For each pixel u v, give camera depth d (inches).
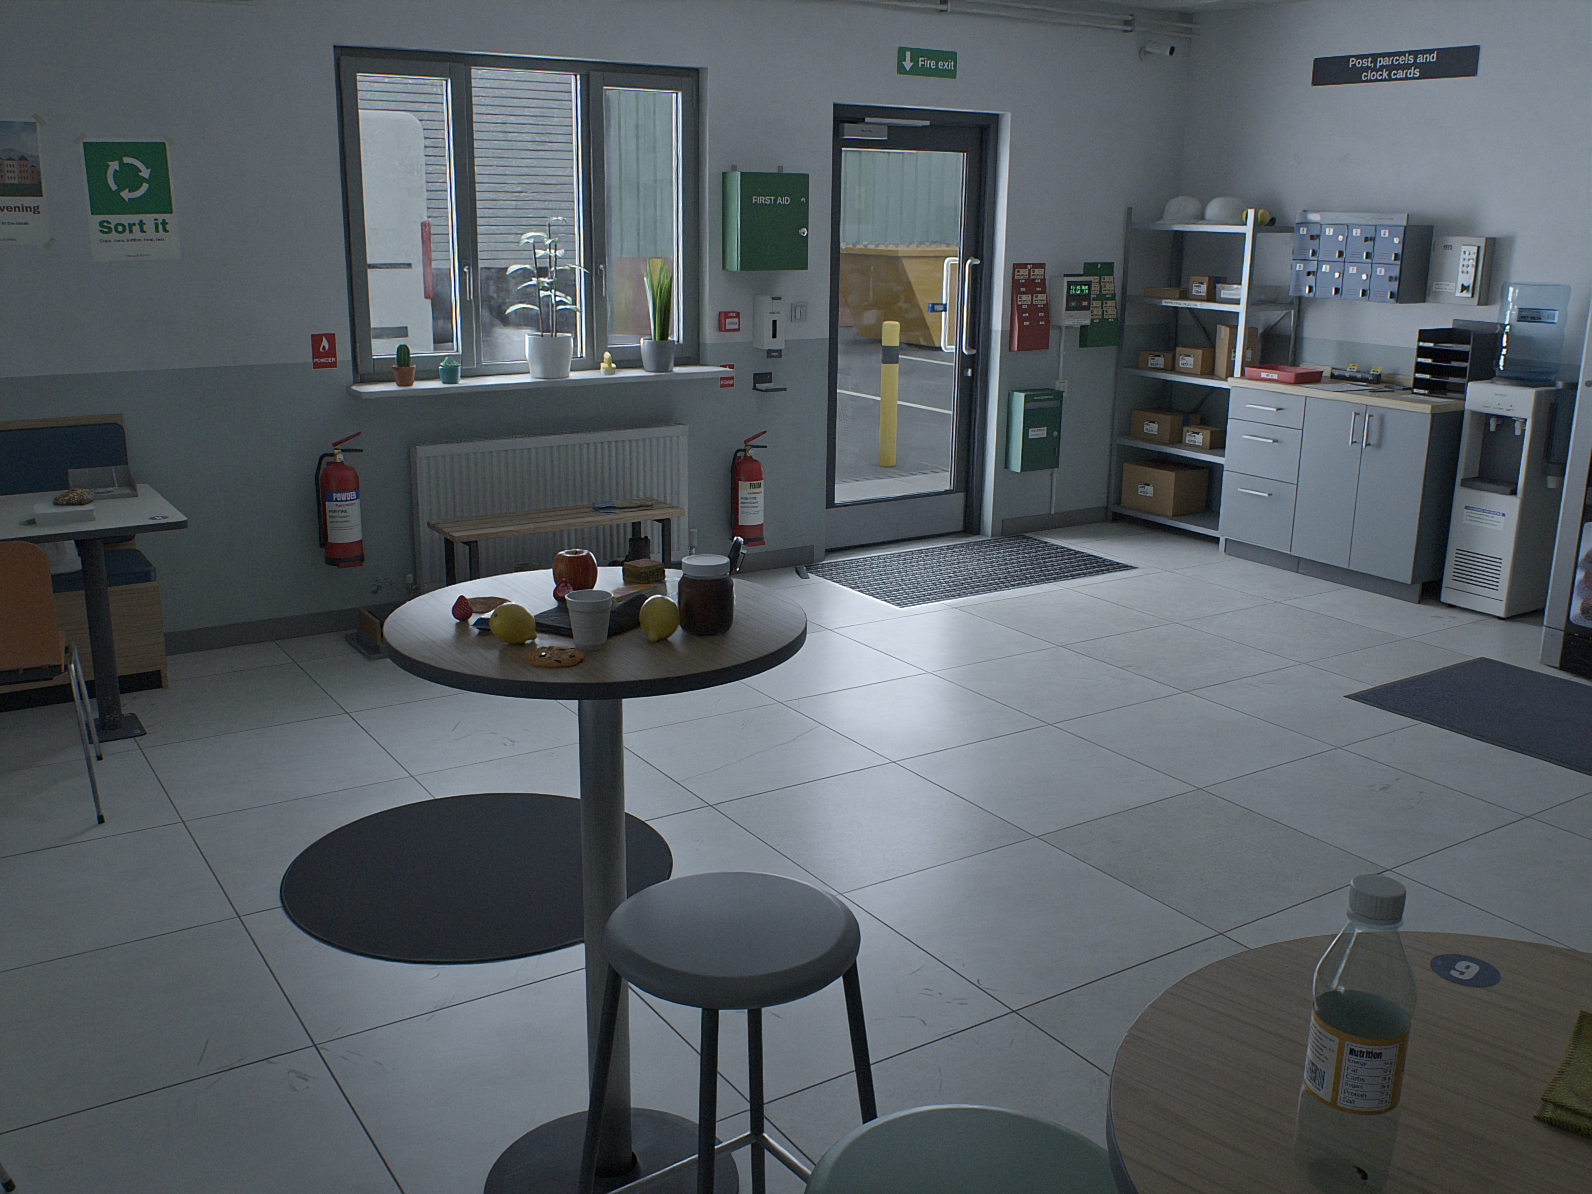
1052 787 172.93
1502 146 250.10
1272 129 289.42
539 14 227.02
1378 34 267.00
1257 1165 39.29
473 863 150.44
